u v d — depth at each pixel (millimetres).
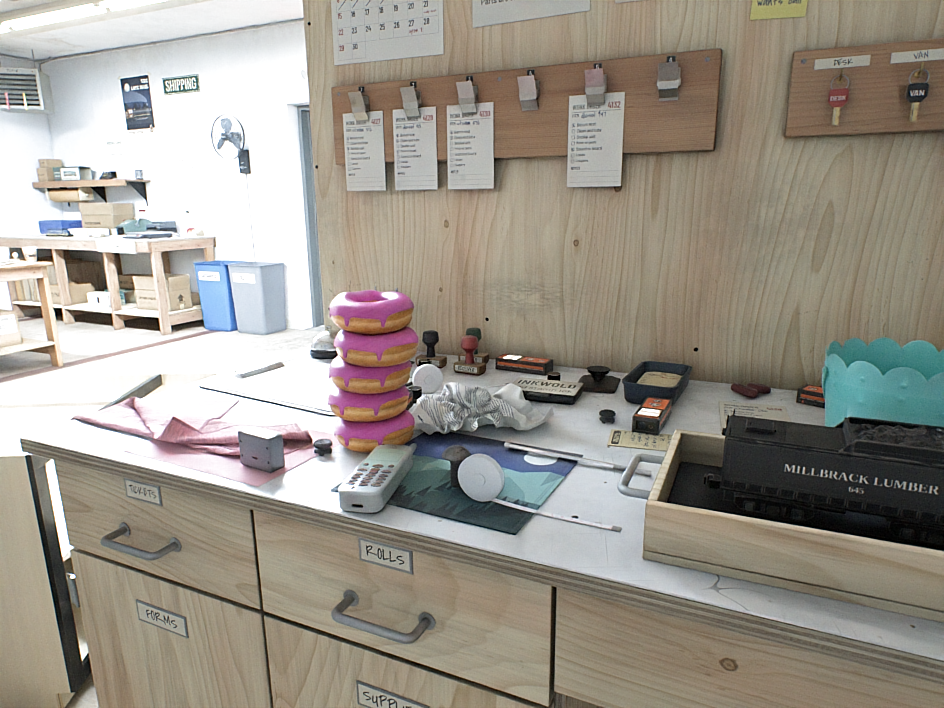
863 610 486
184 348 5478
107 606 911
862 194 949
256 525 738
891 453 517
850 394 748
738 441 566
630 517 632
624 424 895
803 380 1040
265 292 5919
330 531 690
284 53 5637
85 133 6936
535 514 639
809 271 1001
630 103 1038
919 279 943
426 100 1188
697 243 1062
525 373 1164
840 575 492
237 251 6388
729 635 523
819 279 998
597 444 822
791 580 510
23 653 1527
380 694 711
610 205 1109
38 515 1446
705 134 1002
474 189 1209
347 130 1272
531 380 1054
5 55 6559
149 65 6332
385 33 1214
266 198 6083
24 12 5049
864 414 737
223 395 1044
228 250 6436
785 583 511
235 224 6320
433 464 758
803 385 1042
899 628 466
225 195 6291
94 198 7108
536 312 1212
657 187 1069
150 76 6358
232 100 5994
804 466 547
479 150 1164
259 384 1090
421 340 1335
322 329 6244
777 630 480
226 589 788
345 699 740
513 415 891
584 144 1082
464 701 663
